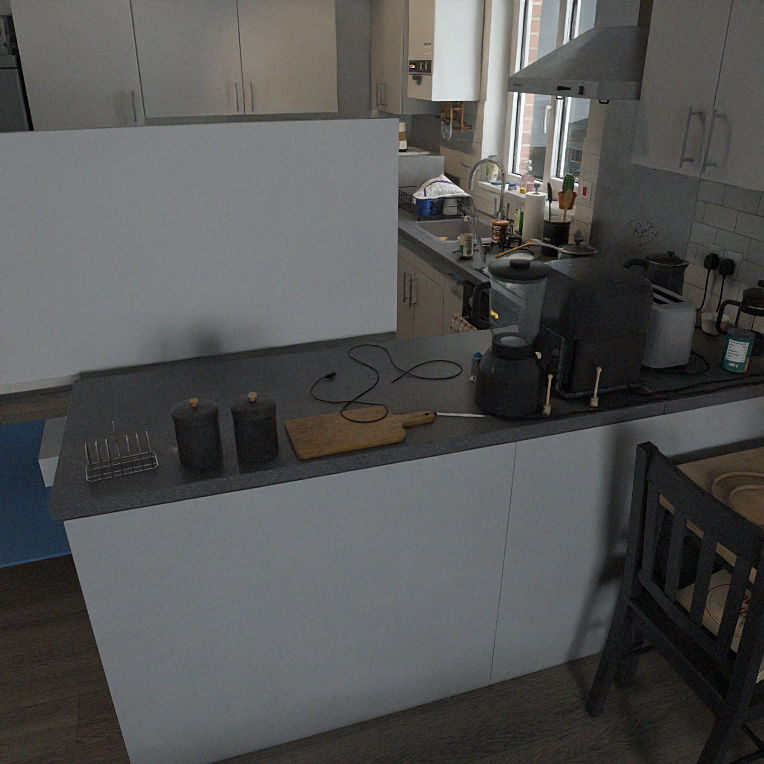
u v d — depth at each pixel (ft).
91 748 5.934
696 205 7.648
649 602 5.587
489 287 5.087
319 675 5.778
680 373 6.170
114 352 6.335
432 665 6.193
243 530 4.883
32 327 5.979
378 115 15.455
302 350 7.033
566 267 5.774
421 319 11.568
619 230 9.023
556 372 5.695
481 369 5.440
